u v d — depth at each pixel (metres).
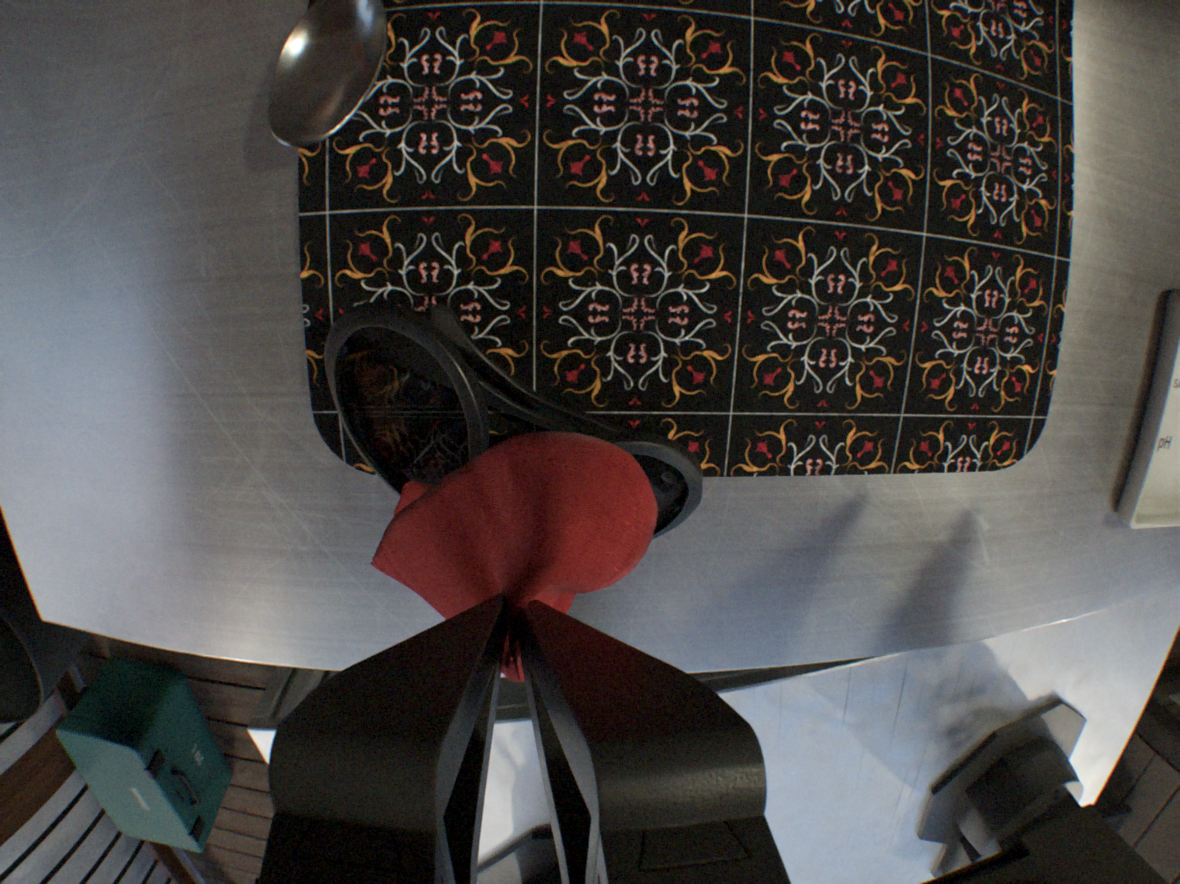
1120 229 0.249
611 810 0.064
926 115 0.226
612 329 0.247
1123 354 0.271
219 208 0.220
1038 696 0.488
